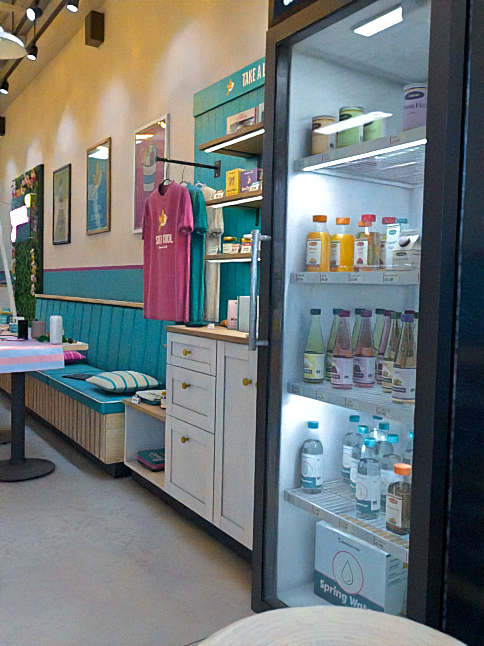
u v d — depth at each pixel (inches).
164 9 148.95
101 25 183.32
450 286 48.30
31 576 86.23
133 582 85.21
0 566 89.03
